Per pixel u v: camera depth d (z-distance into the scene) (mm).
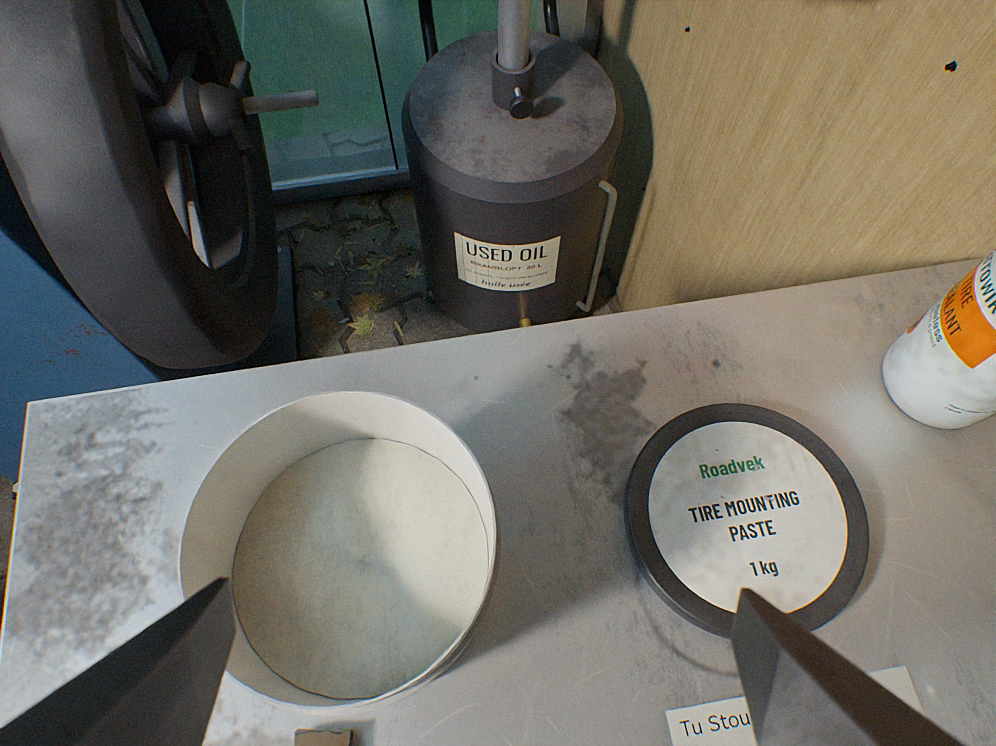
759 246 819
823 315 446
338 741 339
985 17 457
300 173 1640
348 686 301
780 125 731
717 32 841
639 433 413
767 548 374
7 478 1338
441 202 1038
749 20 761
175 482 402
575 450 409
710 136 906
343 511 332
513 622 370
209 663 97
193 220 895
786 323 444
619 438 412
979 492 398
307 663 306
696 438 400
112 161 598
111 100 589
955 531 389
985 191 479
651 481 390
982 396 368
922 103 525
